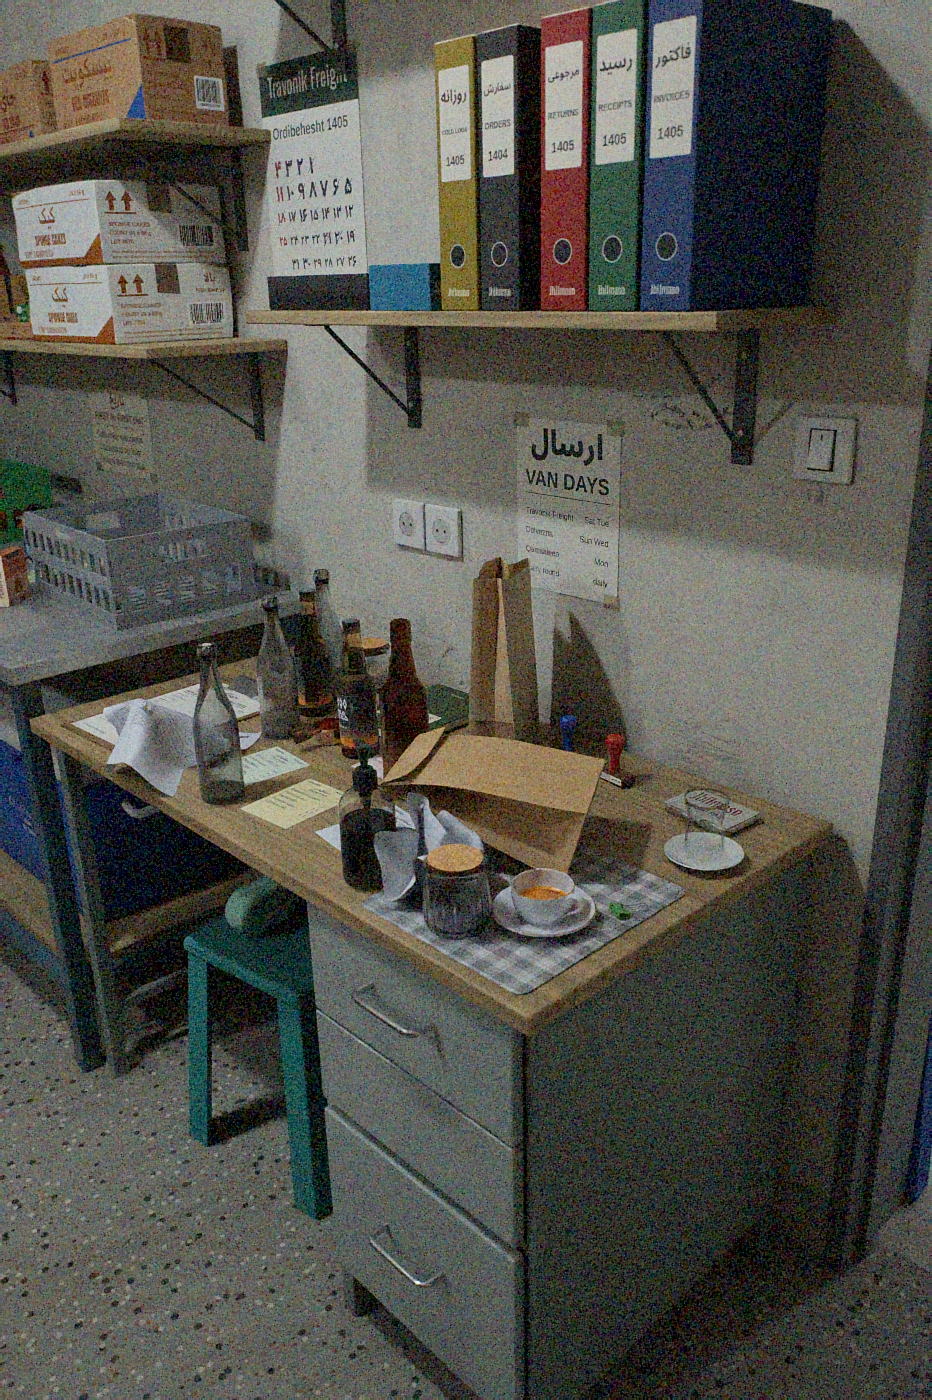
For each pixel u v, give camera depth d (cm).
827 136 129.1
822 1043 164.1
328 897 135.6
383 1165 145.3
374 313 156.4
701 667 162.3
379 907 132.6
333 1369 160.0
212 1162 198.3
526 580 166.0
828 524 141.8
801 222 129.6
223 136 195.0
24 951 231.7
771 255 127.3
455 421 186.1
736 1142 158.6
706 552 156.4
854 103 126.0
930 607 136.4
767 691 155.0
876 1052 160.5
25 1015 239.8
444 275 145.3
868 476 136.2
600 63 120.3
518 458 177.7
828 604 144.7
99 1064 223.2
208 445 244.2
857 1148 164.6
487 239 138.4
